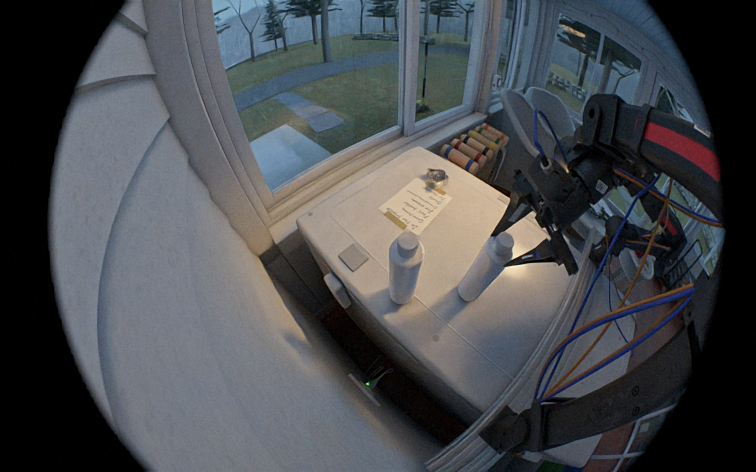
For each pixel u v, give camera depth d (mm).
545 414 121
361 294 409
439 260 454
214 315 147
